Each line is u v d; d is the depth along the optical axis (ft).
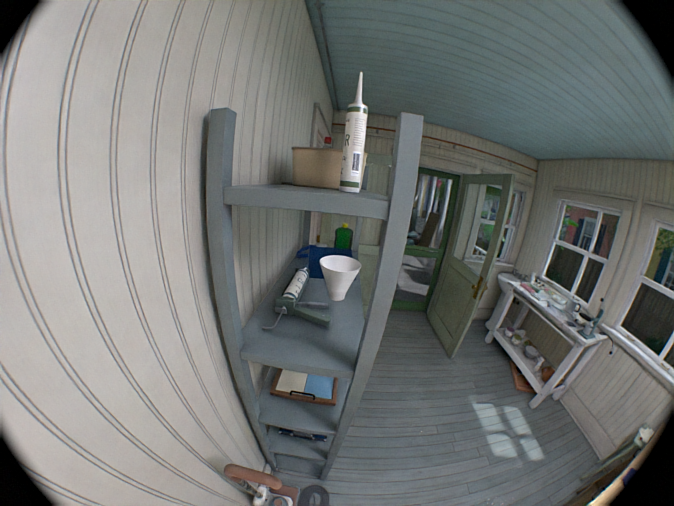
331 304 2.222
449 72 3.001
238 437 1.630
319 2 1.729
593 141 2.573
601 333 2.617
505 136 5.284
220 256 1.146
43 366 0.201
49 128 0.206
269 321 1.819
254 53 1.200
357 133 1.371
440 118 5.674
